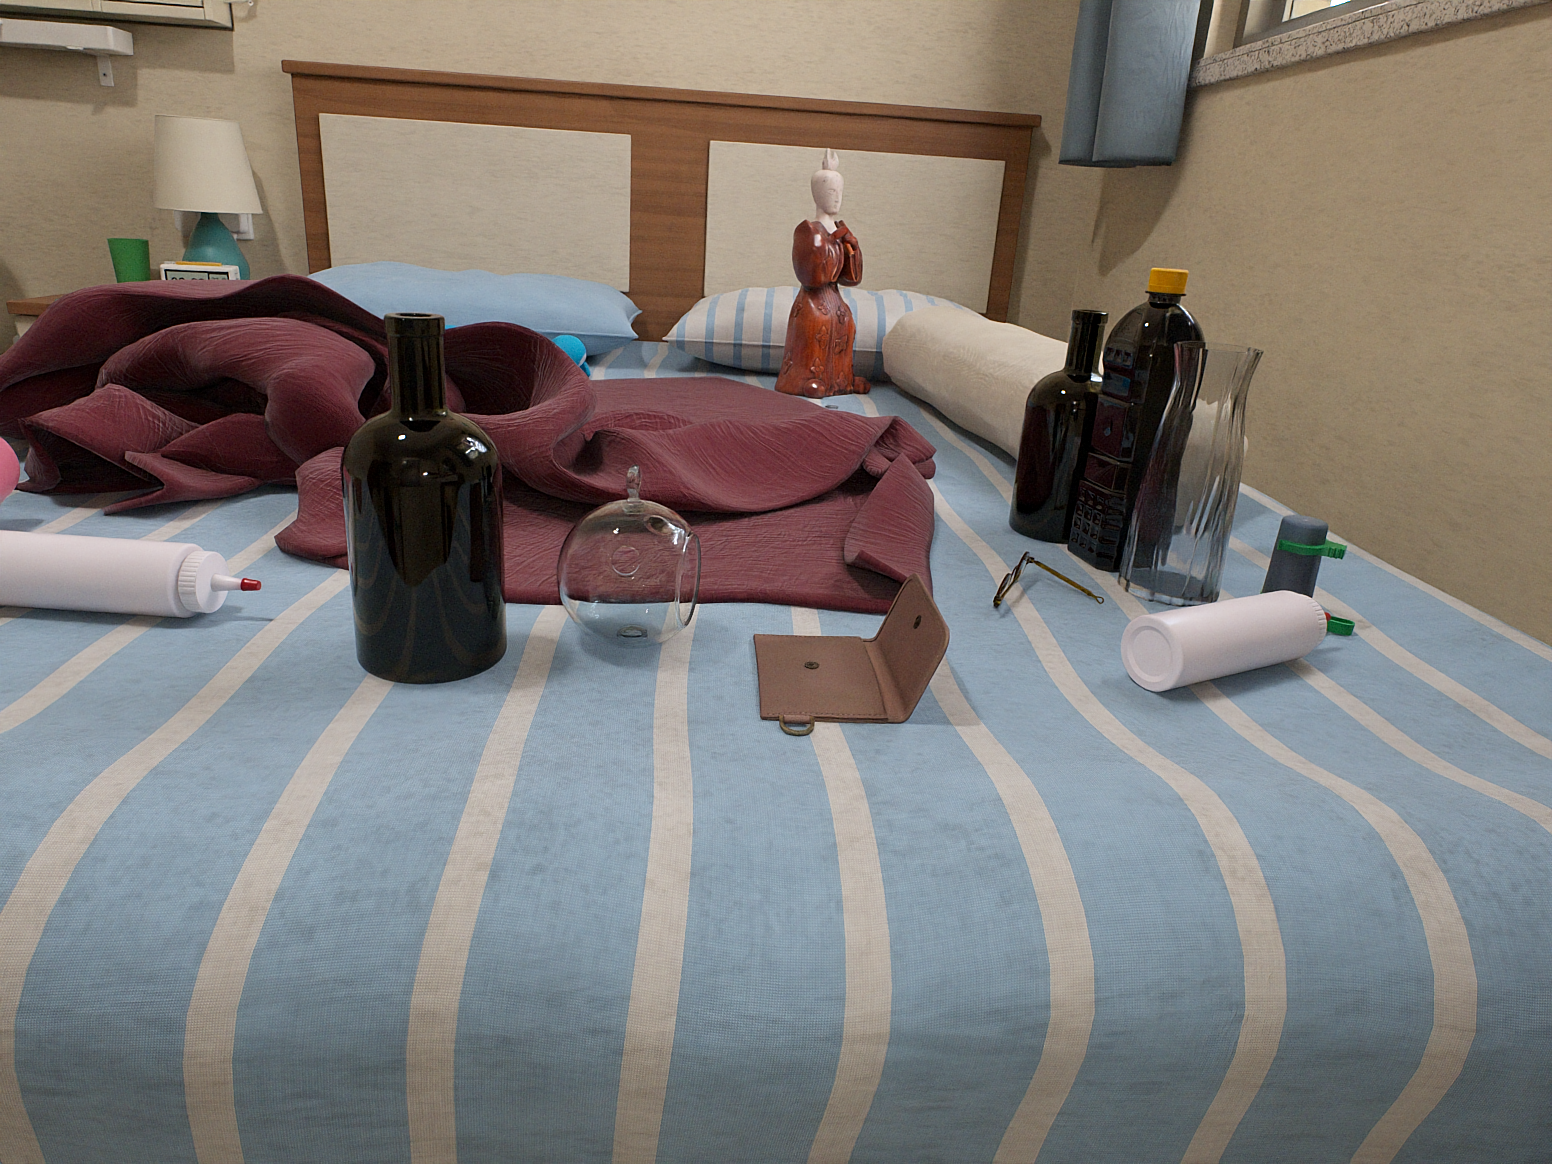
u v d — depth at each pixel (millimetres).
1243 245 1541
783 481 1029
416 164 2050
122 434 880
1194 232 1700
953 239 2155
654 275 2156
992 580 851
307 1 1984
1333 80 1331
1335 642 762
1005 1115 448
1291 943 446
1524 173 1010
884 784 523
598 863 446
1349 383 1273
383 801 467
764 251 2143
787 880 456
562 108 2035
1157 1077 439
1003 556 914
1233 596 848
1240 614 670
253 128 2057
